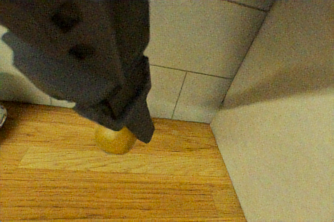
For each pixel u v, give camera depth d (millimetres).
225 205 222
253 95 235
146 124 132
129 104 110
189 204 213
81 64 72
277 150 188
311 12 169
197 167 258
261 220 197
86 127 268
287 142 177
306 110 162
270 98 206
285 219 169
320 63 155
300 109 168
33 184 191
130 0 55
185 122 330
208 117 333
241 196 234
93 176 212
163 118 324
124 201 199
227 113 292
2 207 169
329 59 148
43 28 59
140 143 268
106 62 64
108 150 148
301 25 178
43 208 176
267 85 213
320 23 159
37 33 62
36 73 80
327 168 140
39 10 52
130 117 110
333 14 150
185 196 219
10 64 236
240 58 262
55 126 256
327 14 154
